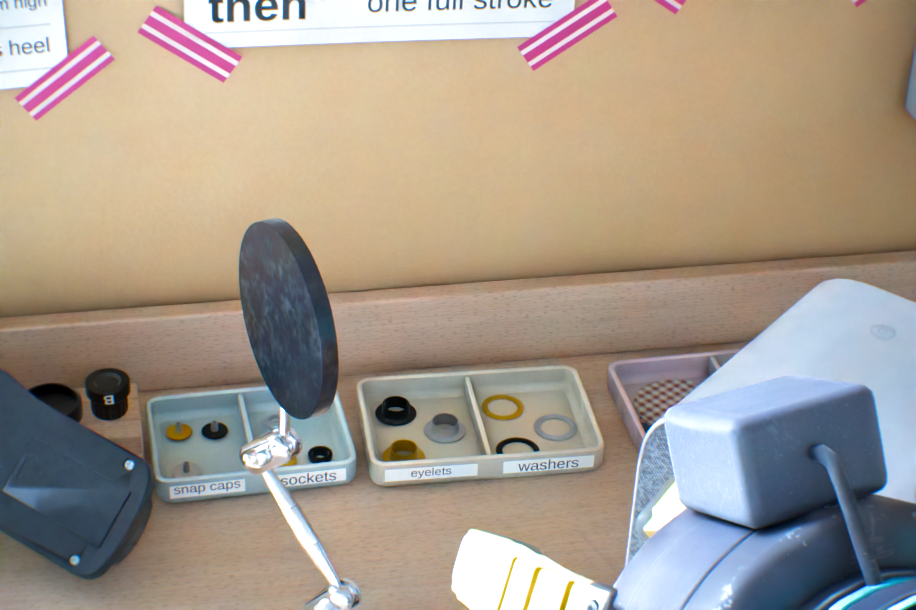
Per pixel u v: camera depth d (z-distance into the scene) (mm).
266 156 953
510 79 957
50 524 846
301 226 981
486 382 1004
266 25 909
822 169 1028
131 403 940
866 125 1017
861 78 999
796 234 1049
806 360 771
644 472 757
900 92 1009
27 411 865
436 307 1008
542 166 990
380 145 963
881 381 759
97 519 845
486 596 403
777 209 1037
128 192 949
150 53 908
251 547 889
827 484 330
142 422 976
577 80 965
